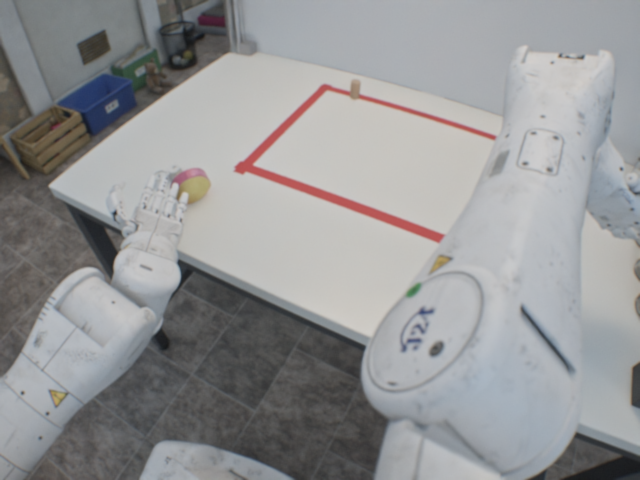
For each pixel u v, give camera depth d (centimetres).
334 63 106.7
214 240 66.9
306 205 72.5
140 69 246.4
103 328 36.3
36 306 143.8
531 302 17.4
